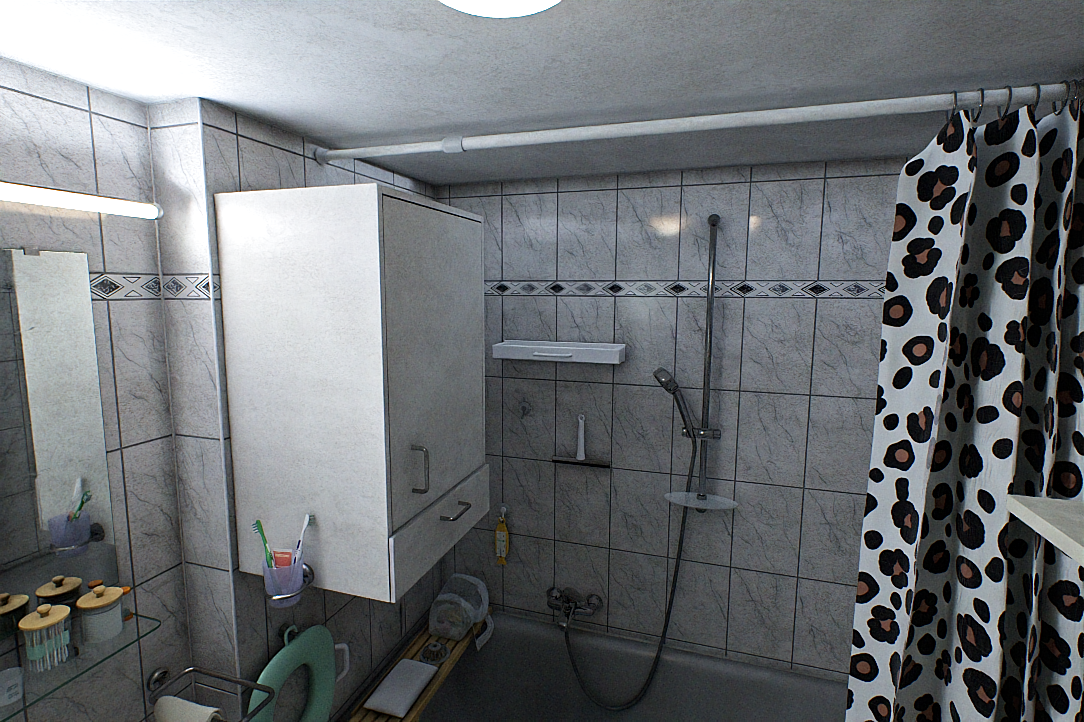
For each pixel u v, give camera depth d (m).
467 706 2.080
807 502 1.754
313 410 1.124
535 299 1.960
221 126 1.151
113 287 1.093
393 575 1.111
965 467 1.041
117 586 1.126
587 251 1.881
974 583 1.003
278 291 1.117
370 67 0.948
